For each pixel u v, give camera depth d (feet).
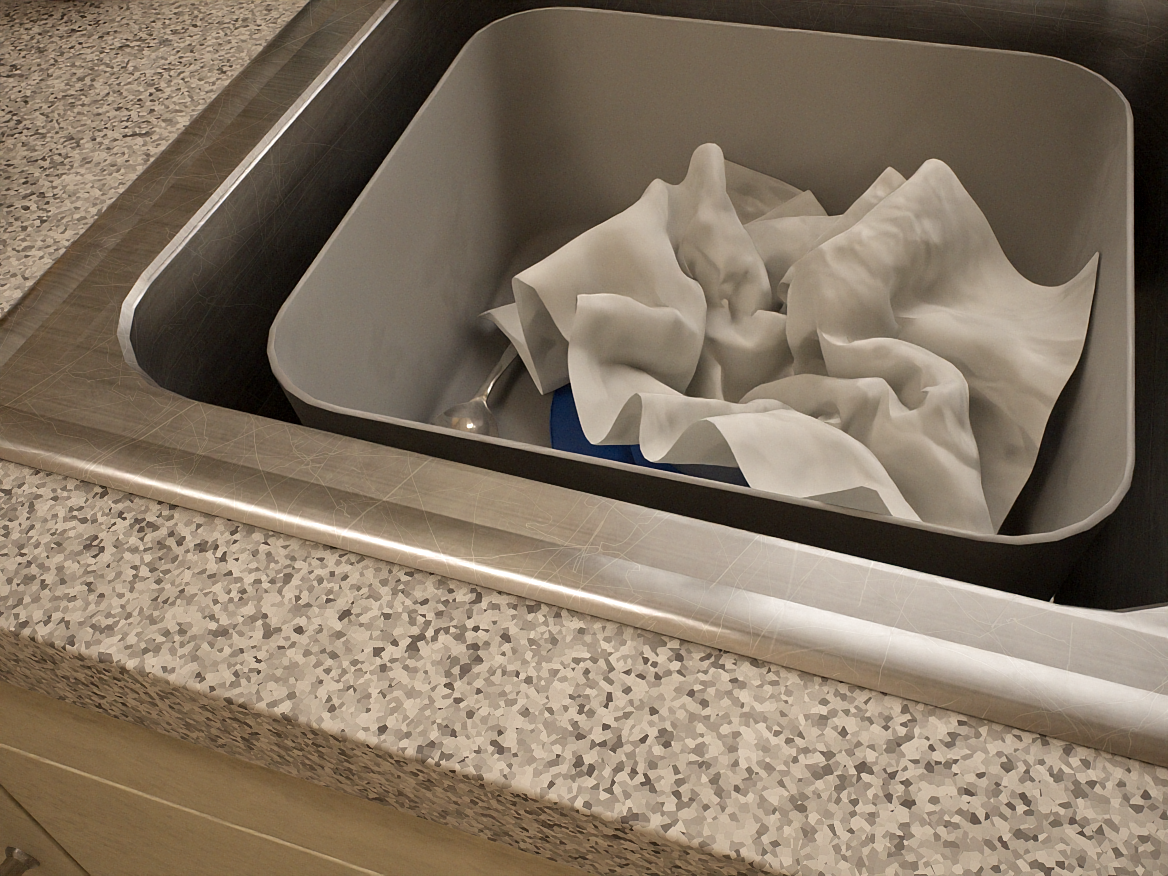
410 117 1.874
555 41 1.966
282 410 1.663
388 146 1.823
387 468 1.131
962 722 0.928
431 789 0.973
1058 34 1.819
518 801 0.927
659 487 1.261
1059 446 1.533
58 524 1.120
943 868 0.852
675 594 1.008
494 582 1.036
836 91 1.882
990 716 0.925
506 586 1.034
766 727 0.935
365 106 1.740
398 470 1.128
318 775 1.043
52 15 1.811
